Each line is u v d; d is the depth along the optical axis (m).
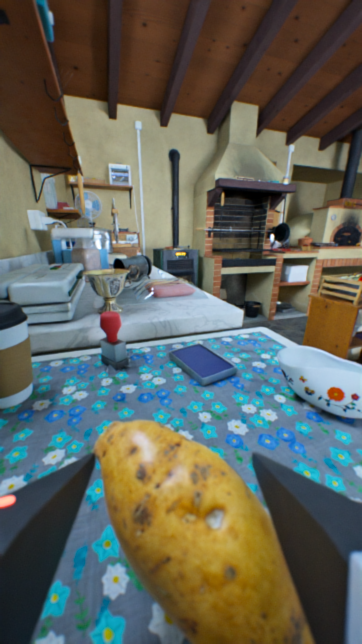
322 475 0.177
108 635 0.104
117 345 0.308
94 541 0.138
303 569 0.064
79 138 2.379
